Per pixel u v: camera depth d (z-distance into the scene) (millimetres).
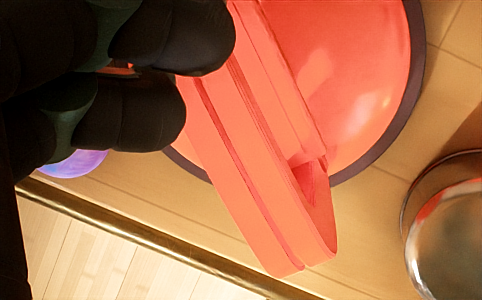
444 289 377
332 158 367
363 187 396
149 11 118
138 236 471
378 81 353
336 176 384
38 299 1354
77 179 395
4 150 98
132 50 120
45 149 123
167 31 120
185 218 403
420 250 370
